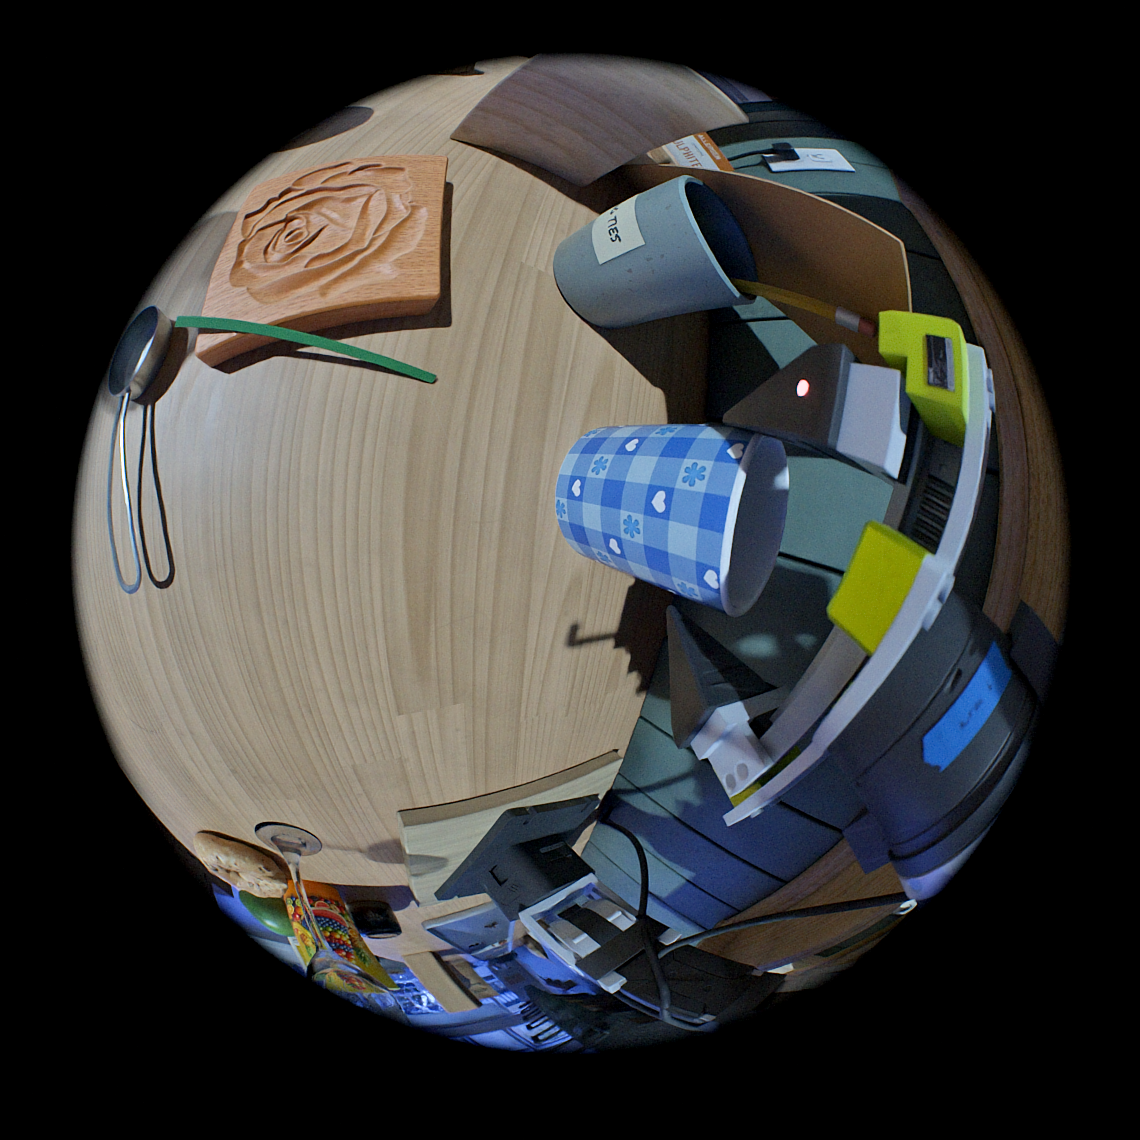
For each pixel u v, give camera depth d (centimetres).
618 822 30.4
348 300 6.3
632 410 18.2
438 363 10.7
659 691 27.2
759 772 6.8
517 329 12.3
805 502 17.4
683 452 10.8
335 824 10.9
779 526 14.1
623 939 9.6
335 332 7.5
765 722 8.2
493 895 15.5
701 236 6.5
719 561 9.6
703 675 10.3
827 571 16.5
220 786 5.3
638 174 9.4
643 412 18.8
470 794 17.7
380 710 12.6
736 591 13.9
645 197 6.5
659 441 12.0
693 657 11.0
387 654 12.4
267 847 6.5
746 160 9.7
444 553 13.3
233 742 6.8
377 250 6.0
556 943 9.9
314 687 10.2
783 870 13.4
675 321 18.7
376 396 9.6
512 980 113.0
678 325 19.0
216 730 6.1
